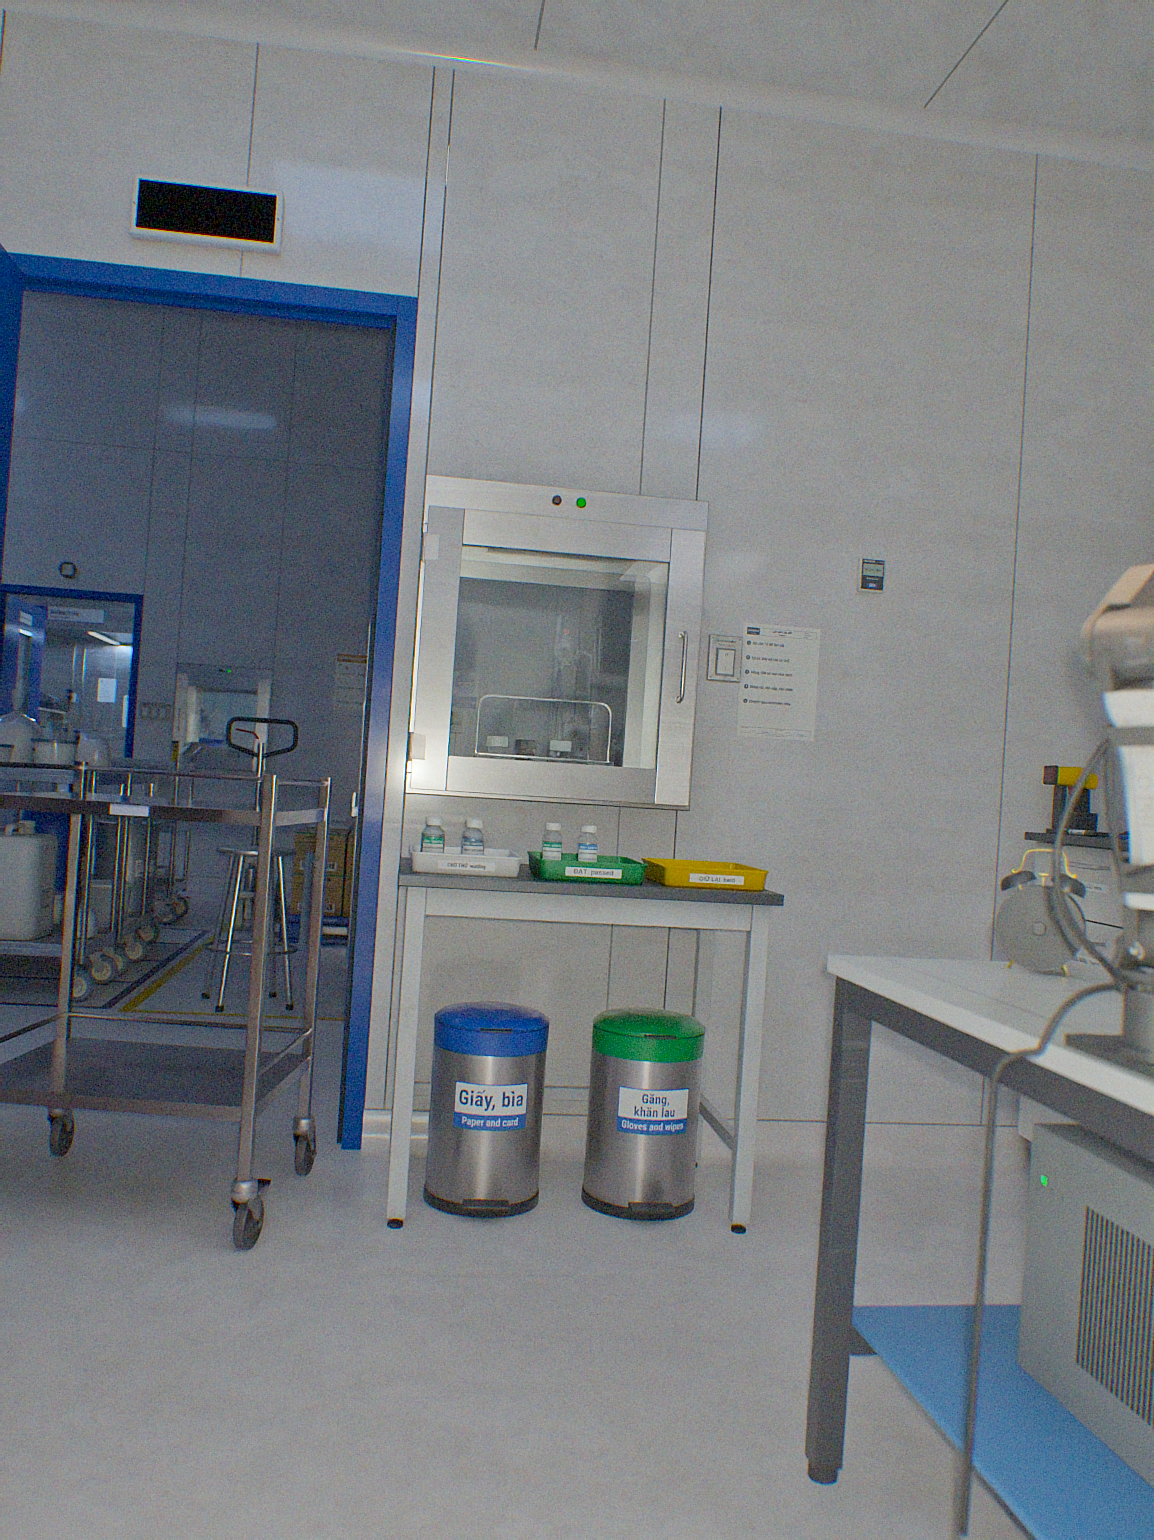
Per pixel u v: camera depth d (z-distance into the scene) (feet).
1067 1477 4.333
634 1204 8.824
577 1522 5.173
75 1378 6.092
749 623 10.639
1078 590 11.062
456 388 10.307
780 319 10.692
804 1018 10.699
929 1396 4.885
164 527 29.993
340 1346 6.640
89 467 29.756
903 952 10.824
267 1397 6.042
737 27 9.757
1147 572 3.562
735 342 10.636
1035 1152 5.200
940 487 10.886
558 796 9.805
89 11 9.894
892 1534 5.221
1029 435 11.003
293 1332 6.768
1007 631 10.967
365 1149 10.099
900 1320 5.602
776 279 10.689
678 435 10.565
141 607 29.907
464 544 9.732
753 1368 6.694
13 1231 7.916
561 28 9.921
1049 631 11.022
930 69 10.141
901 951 10.822
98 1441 5.539
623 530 9.884
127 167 9.949
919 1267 8.330
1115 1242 4.603
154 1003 15.706
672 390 10.559
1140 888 3.526
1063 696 11.038
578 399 10.448
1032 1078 3.986
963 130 10.899
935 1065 10.861
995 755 10.948
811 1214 9.278
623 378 10.501
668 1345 6.913
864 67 10.178
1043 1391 4.982
